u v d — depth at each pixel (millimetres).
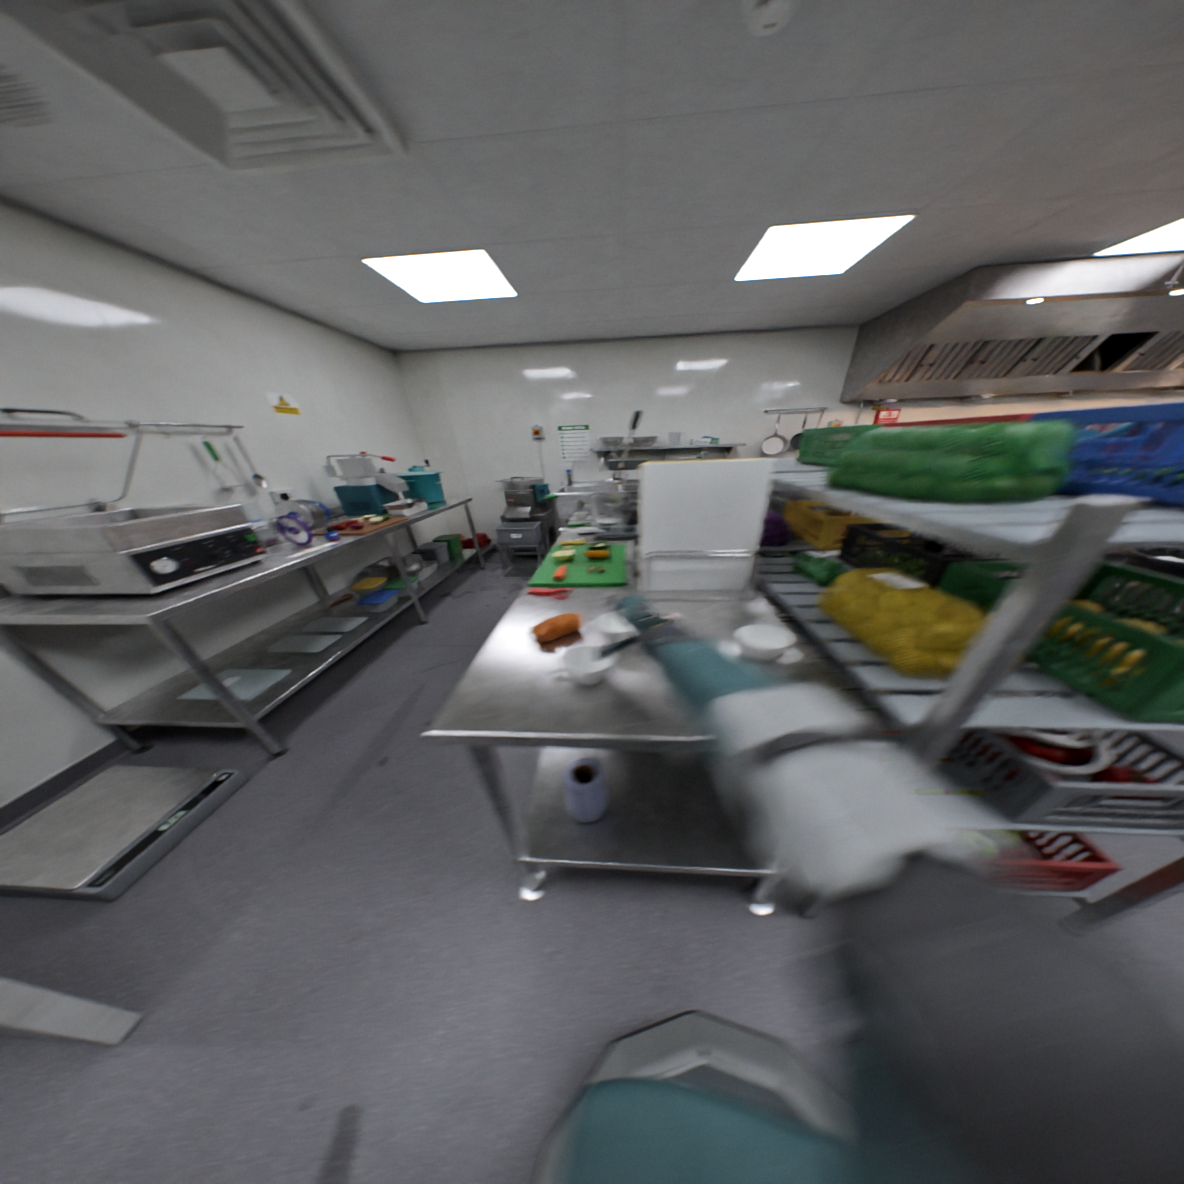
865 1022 110
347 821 1171
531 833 902
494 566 3613
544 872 1011
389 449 3173
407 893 975
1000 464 515
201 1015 775
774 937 863
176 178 1146
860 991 111
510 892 969
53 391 1305
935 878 125
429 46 797
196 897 983
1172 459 662
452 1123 640
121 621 1031
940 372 2926
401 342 2975
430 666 1990
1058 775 772
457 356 3243
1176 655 480
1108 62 888
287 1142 628
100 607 1083
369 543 2906
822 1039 715
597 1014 756
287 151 1023
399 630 2400
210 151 1022
